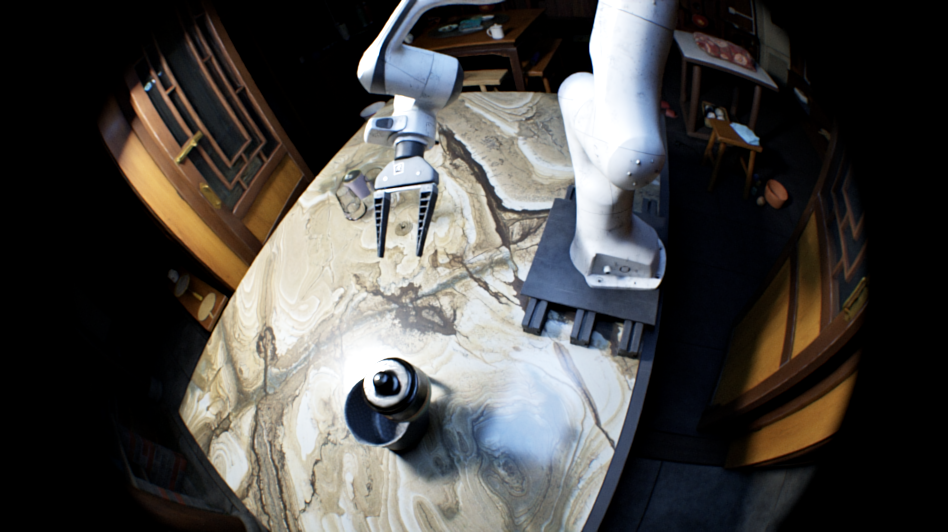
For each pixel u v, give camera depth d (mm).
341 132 3326
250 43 2351
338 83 3158
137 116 624
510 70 3205
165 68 605
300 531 542
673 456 1038
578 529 455
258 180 1235
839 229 350
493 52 1971
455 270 853
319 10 2891
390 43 418
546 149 1034
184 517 700
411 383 513
